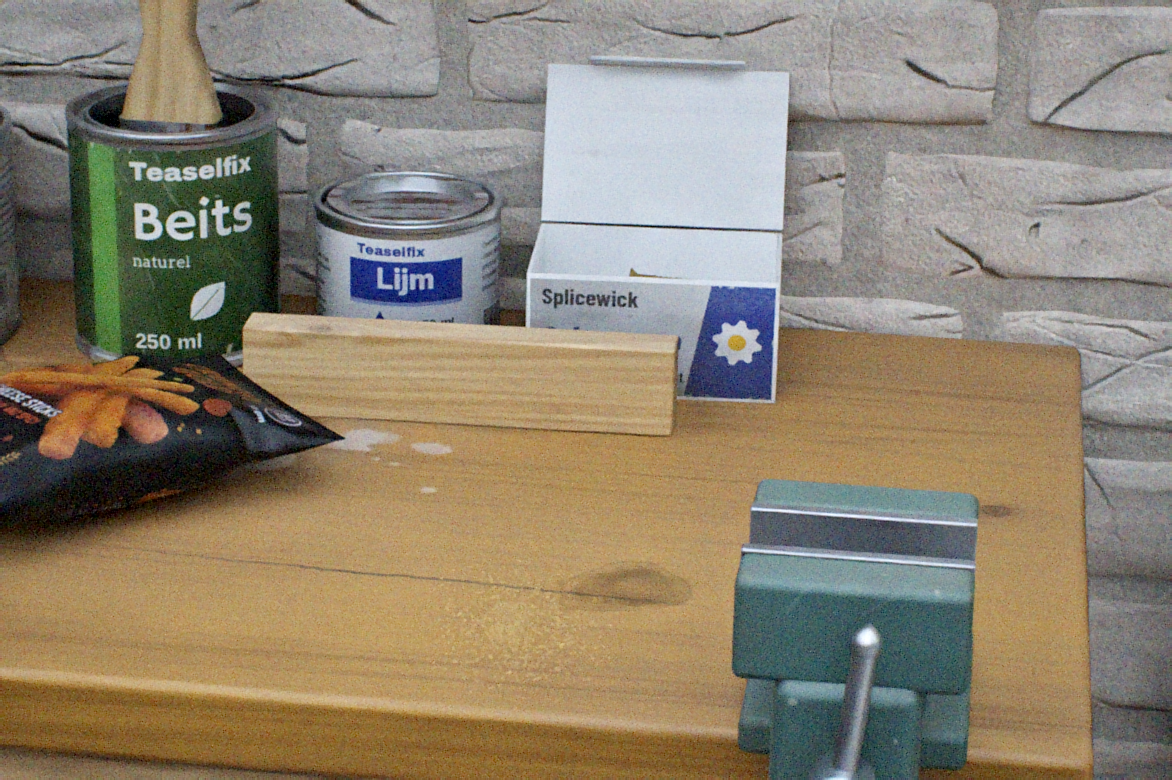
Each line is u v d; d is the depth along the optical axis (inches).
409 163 47.39
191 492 40.51
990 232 46.39
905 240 46.63
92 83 47.78
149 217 43.88
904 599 30.47
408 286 44.42
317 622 36.76
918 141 46.12
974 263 46.60
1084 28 44.98
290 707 34.96
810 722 30.94
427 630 36.60
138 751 35.48
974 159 46.01
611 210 45.75
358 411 43.07
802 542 32.45
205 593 37.49
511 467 41.54
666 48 46.08
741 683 35.39
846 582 30.63
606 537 39.34
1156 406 46.99
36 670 35.42
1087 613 37.56
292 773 35.66
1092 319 46.69
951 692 30.77
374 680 35.30
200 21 47.00
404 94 46.98
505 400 42.75
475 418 42.90
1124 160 45.74
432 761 34.94
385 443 42.29
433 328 42.91
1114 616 48.34
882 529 32.26
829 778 30.43
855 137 46.24
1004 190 46.16
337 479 41.03
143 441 38.88
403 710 34.77
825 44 45.68
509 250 47.75
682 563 38.60
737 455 42.10
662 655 36.06
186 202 43.84
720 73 45.68
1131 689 48.73
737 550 39.01
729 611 37.26
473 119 47.05
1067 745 34.06
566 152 45.81
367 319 43.22
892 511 32.42
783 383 44.81
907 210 46.47
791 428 43.10
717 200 45.65
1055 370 45.53
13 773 36.21
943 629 30.52
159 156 43.53
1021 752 33.90
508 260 47.81
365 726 34.90
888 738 30.88
